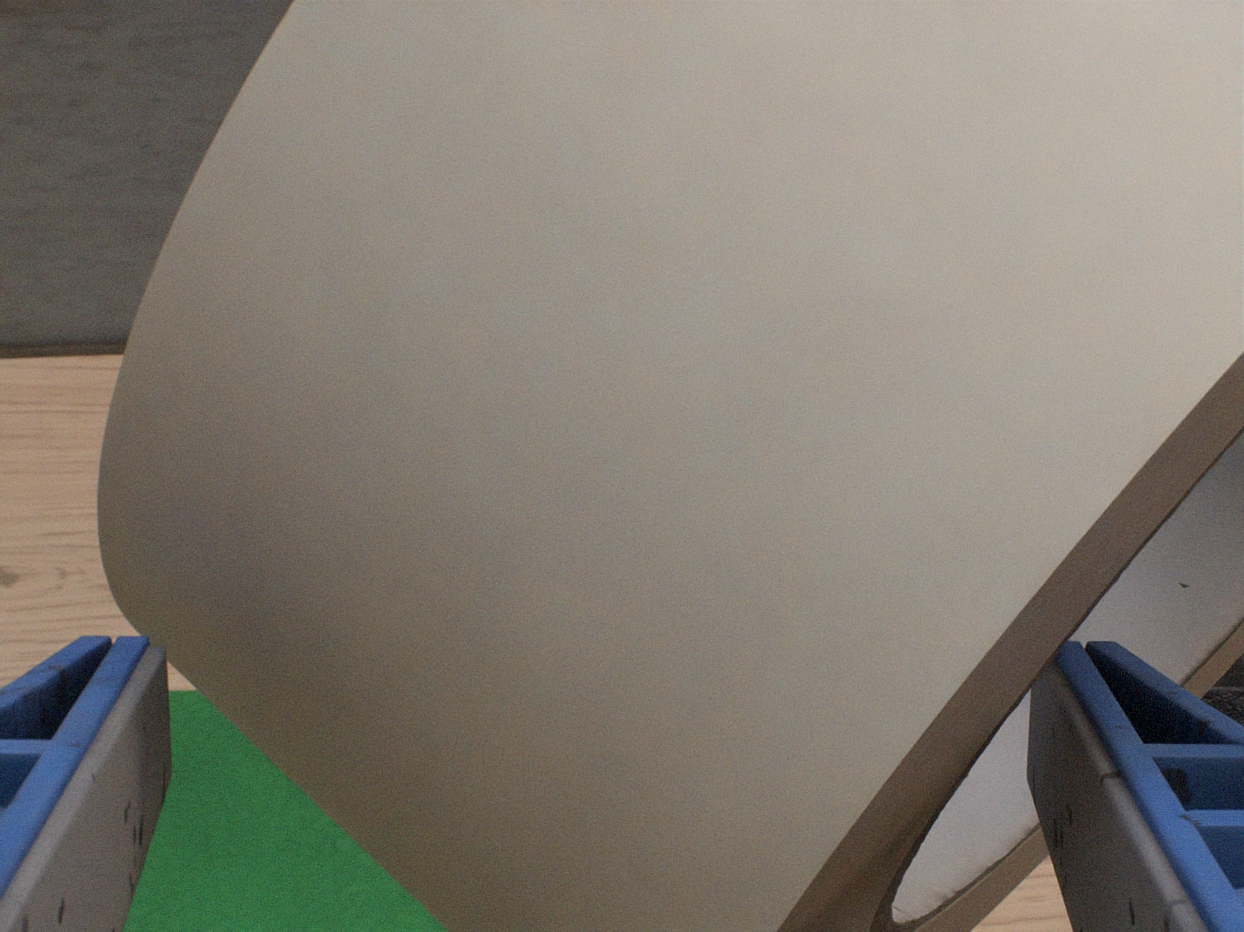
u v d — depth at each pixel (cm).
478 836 17.2
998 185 14.5
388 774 17.5
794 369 14.8
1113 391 14.3
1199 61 14.4
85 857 14.9
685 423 15.1
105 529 18.3
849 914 17.6
